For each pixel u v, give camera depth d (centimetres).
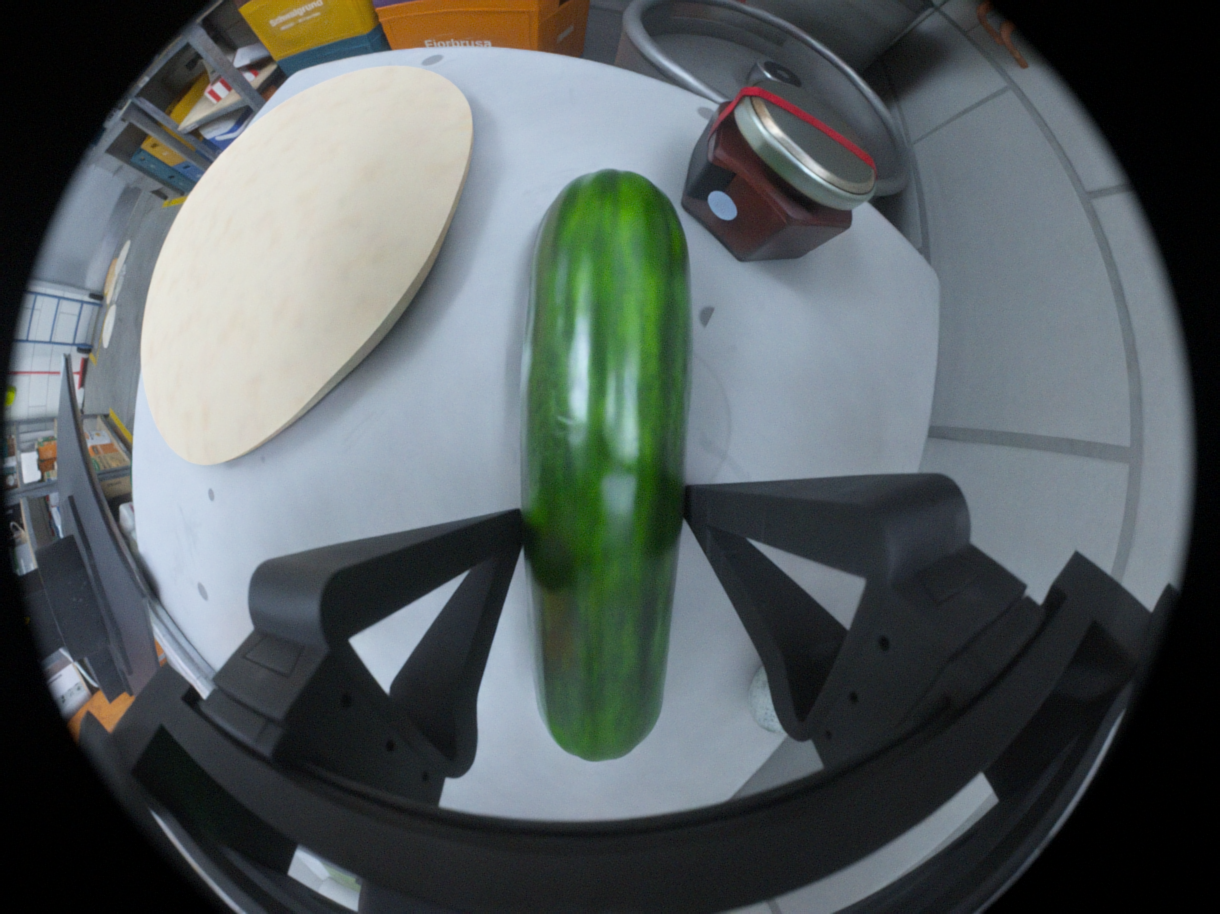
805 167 6.4
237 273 8.0
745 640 13.9
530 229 11.1
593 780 14.1
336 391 10.7
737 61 20.1
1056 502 8.9
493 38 32.8
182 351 7.7
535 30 31.0
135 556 39.9
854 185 6.4
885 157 22.2
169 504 9.3
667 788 14.9
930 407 14.5
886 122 18.5
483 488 11.8
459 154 9.2
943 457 21.5
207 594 10.2
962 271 19.5
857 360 13.3
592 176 7.3
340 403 10.8
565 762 13.7
